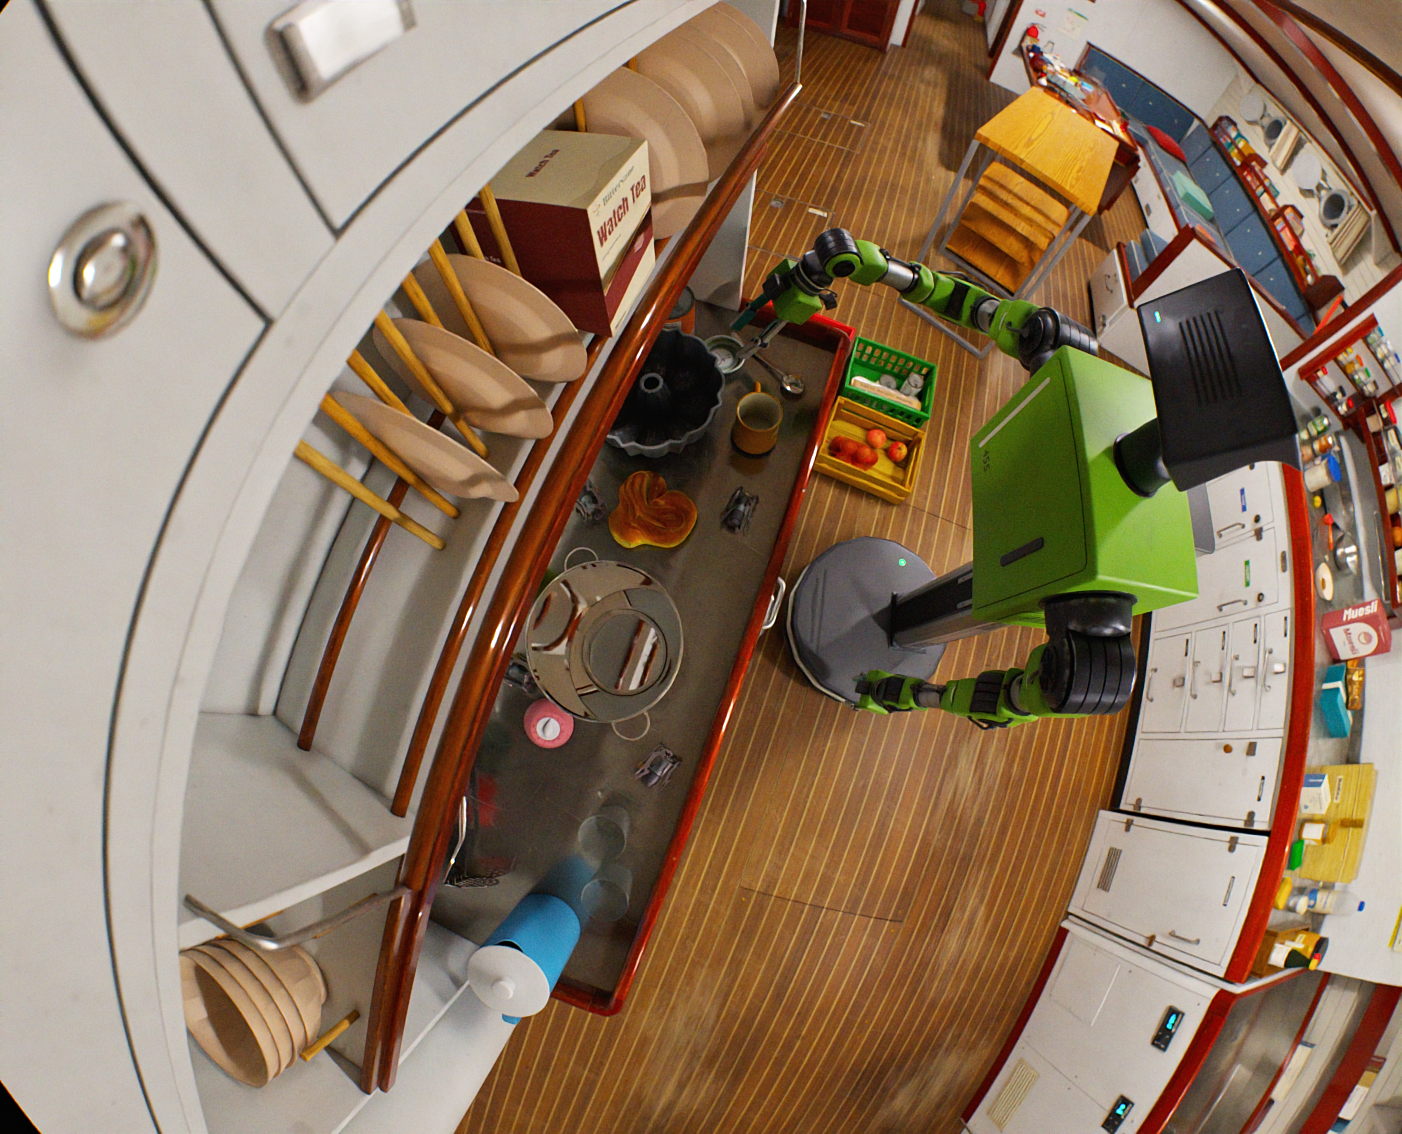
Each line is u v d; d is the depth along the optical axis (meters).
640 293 0.551
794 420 0.989
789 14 3.118
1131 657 0.441
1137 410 0.492
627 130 0.383
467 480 0.365
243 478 0.136
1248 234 2.037
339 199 0.128
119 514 0.081
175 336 0.086
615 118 0.372
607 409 0.502
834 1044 1.343
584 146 0.363
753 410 0.952
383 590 0.440
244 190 0.087
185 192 0.065
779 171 2.473
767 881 1.536
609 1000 0.662
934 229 1.768
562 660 0.747
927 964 1.455
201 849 0.153
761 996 1.403
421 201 0.170
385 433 0.316
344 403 0.310
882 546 1.611
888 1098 1.252
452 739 0.290
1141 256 1.987
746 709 1.698
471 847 0.732
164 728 0.107
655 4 0.232
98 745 0.072
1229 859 0.905
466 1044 0.464
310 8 0.061
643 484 0.887
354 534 0.452
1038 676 0.553
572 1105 1.180
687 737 0.818
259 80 0.066
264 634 0.366
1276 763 0.896
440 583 0.447
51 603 0.055
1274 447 0.239
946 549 1.903
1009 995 1.404
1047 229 1.888
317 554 0.425
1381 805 0.577
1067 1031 1.092
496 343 0.418
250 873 0.170
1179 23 1.651
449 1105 0.337
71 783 0.056
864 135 2.683
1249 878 0.791
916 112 2.877
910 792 1.647
